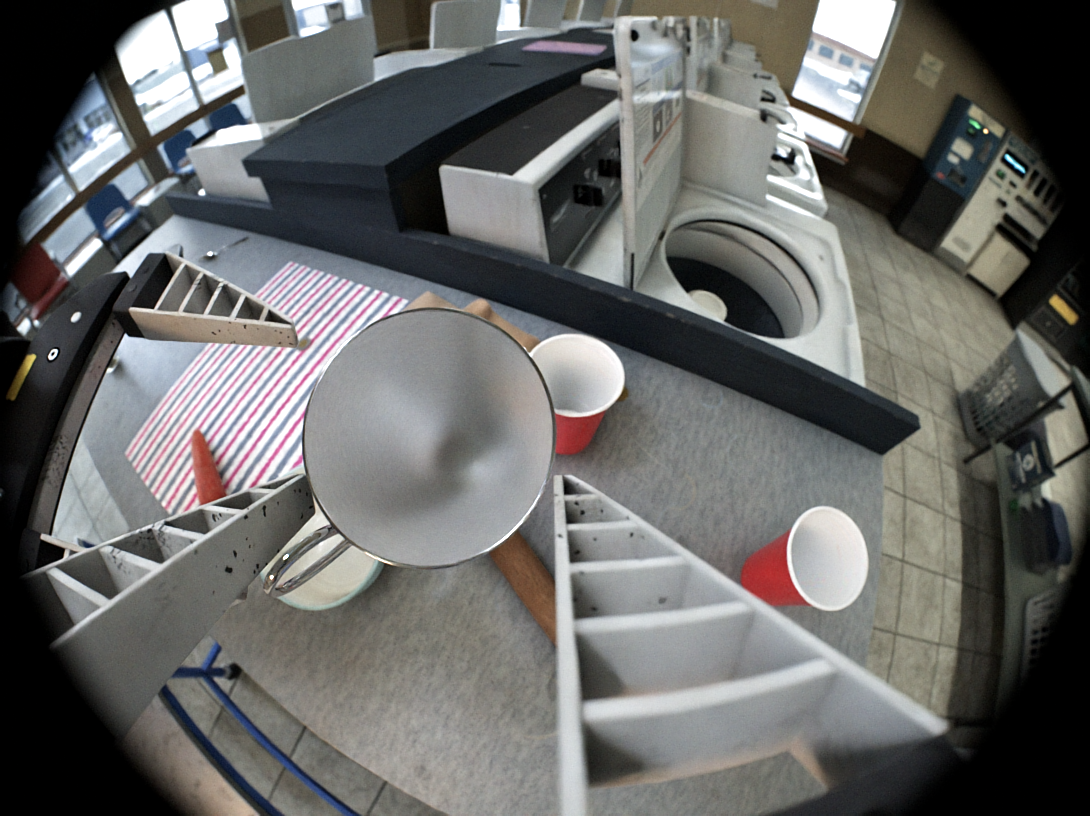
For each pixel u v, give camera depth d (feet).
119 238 7.171
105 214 6.139
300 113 2.492
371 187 1.526
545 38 3.715
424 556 0.317
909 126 6.825
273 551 0.269
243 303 0.441
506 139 1.665
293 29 8.325
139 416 1.473
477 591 1.197
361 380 0.379
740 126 2.156
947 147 5.895
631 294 1.561
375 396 0.411
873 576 1.180
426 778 0.837
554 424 0.323
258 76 1.877
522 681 1.041
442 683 1.023
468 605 1.170
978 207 6.396
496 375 0.426
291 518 0.302
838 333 1.931
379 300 1.897
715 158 2.440
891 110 6.831
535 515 1.347
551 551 1.280
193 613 0.168
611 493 1.397
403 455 0.467
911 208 7.924
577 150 1.687
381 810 2.390
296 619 1.084
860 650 1.024
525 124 1.796
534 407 0.382
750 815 0.734
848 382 1.362
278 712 2.831
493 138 1.674
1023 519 3.129
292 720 2.812
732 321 3.468
